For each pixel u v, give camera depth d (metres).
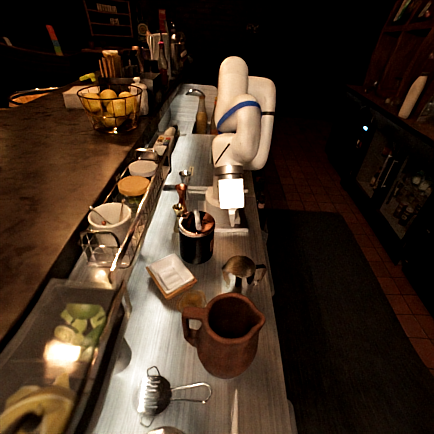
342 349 1.397
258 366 0.585
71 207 0.527
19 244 0.437
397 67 2.382
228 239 0.909
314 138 3.902
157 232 0.914
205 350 0.506
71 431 0.259
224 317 0.591
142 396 0.509
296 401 1.185
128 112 0.820
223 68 0.677
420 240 1.645
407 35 2.244
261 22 3.782
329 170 3.098
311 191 2.693
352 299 1.663
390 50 2.586
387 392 1.240
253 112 0.625
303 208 2.441
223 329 0.619
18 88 4.390
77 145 0.756
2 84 4.369
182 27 3.835
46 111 0.983
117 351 0.383
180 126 1.755
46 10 3.764
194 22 3.793
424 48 2.019
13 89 4.406
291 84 4.321
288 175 2.936
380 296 1.694
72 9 3.728
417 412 1.206
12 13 3.835
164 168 0.834
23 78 4.293
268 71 4.207
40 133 0.813
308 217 2.329
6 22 3.860
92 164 0.672
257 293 0.741
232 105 0.637
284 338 1.434
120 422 0.484
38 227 0.474
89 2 3.653
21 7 3.786
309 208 2.447
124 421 0.485
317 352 1.379
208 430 0.483
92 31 3.839
